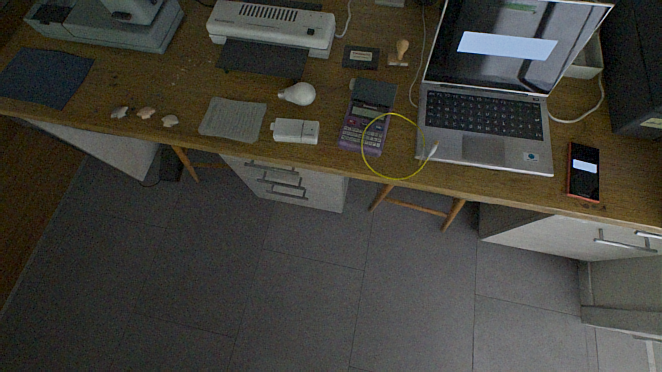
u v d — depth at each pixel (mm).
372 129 691
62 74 830
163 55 843
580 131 714
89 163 1560
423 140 697
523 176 678
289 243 1376
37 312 1305
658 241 862
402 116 718
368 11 877
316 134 706
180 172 1505
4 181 1539
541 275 1290
